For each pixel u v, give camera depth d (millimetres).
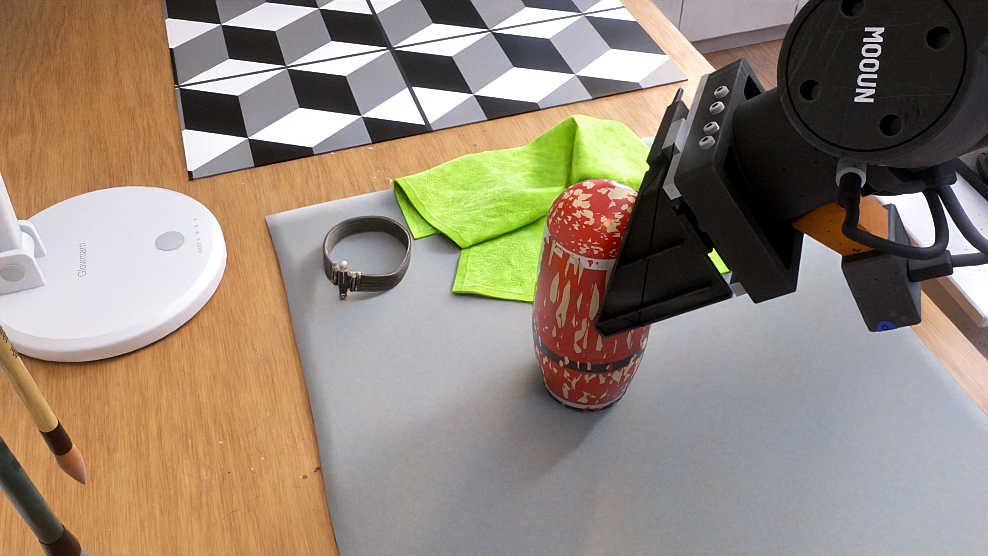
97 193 637
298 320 572
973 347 555
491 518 472
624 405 523
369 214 644
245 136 712
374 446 504
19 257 552
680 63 785
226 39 817
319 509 479
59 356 543
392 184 671
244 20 841
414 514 474
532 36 816
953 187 686
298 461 500
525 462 496
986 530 465
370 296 587
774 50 2209
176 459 502
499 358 549
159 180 677
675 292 425
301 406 527
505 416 518
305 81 767
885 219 408
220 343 562
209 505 481
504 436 508
